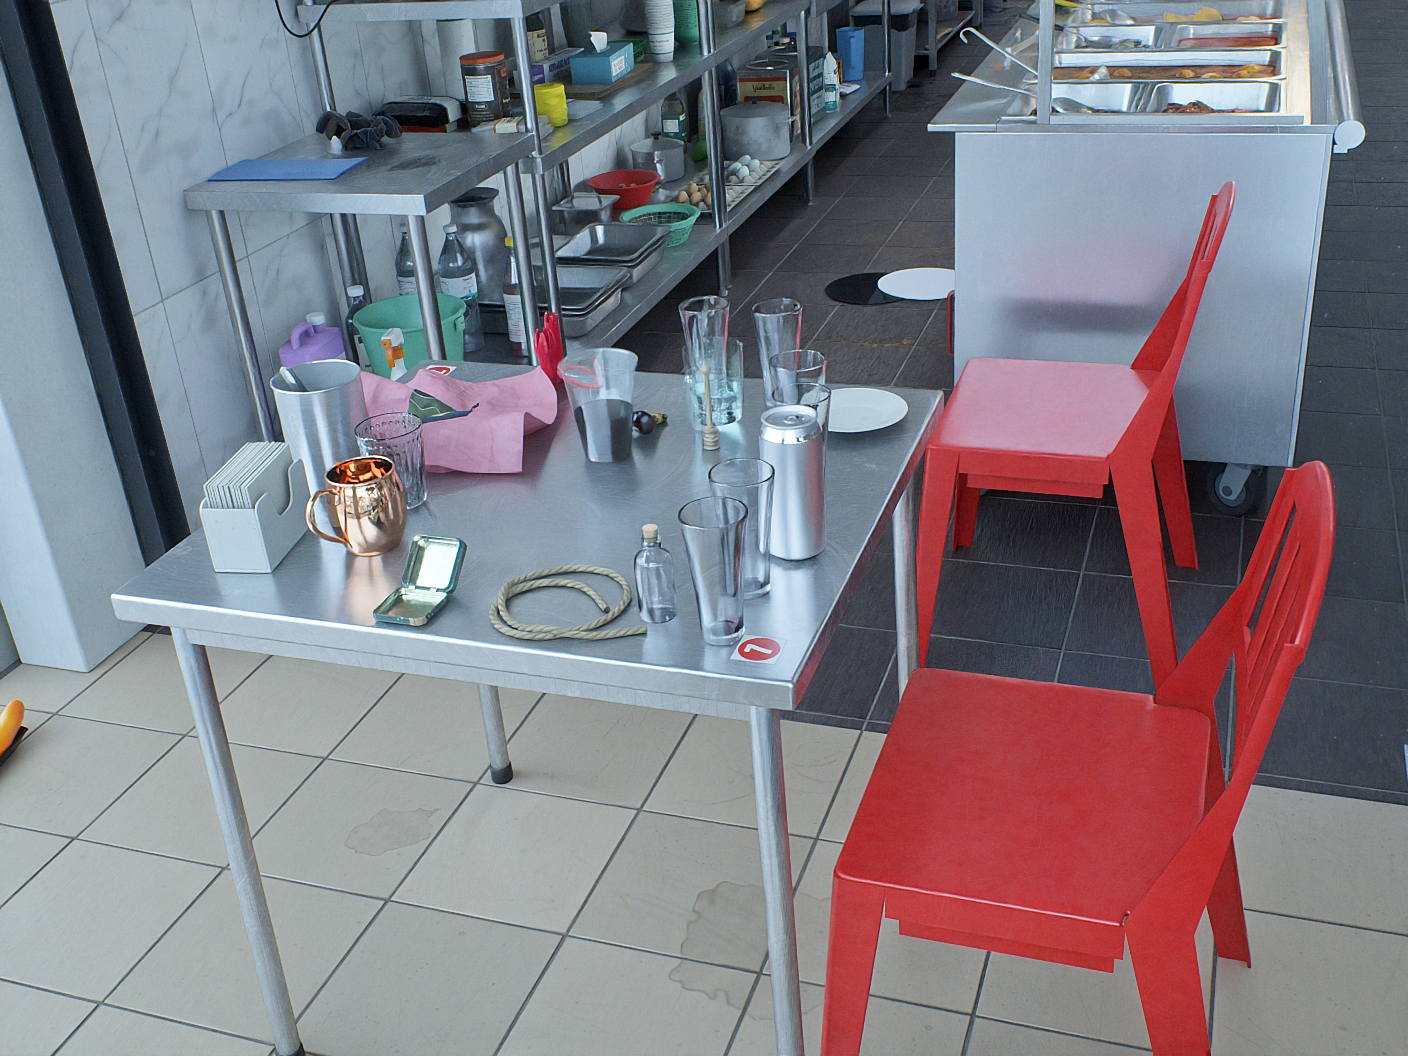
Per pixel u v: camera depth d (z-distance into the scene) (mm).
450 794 2506
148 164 2996
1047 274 2953
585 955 2143
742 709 1464
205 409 3233
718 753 2552
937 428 2614
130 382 2962
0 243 2632
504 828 2414
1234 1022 1945
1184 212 2811
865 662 2769
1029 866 1598
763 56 5735
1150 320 2928
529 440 1927
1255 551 1704
